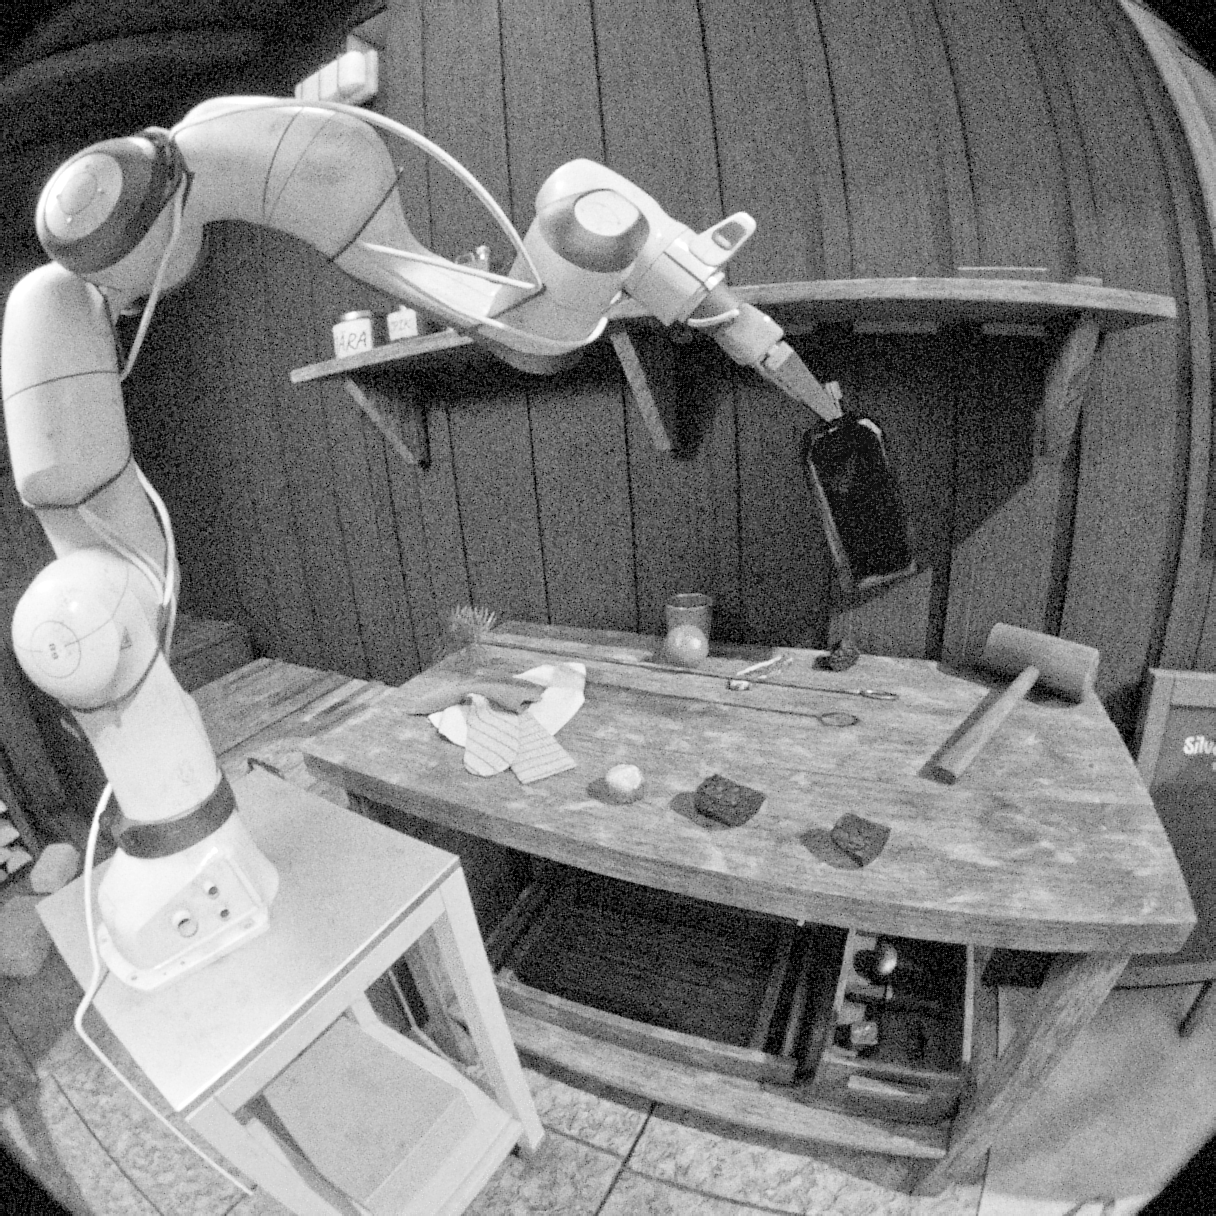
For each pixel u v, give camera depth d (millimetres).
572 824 636
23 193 1233
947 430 836
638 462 1078
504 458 1196
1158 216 558
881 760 689
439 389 1201
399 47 973
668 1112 933
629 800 653
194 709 495
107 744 418
